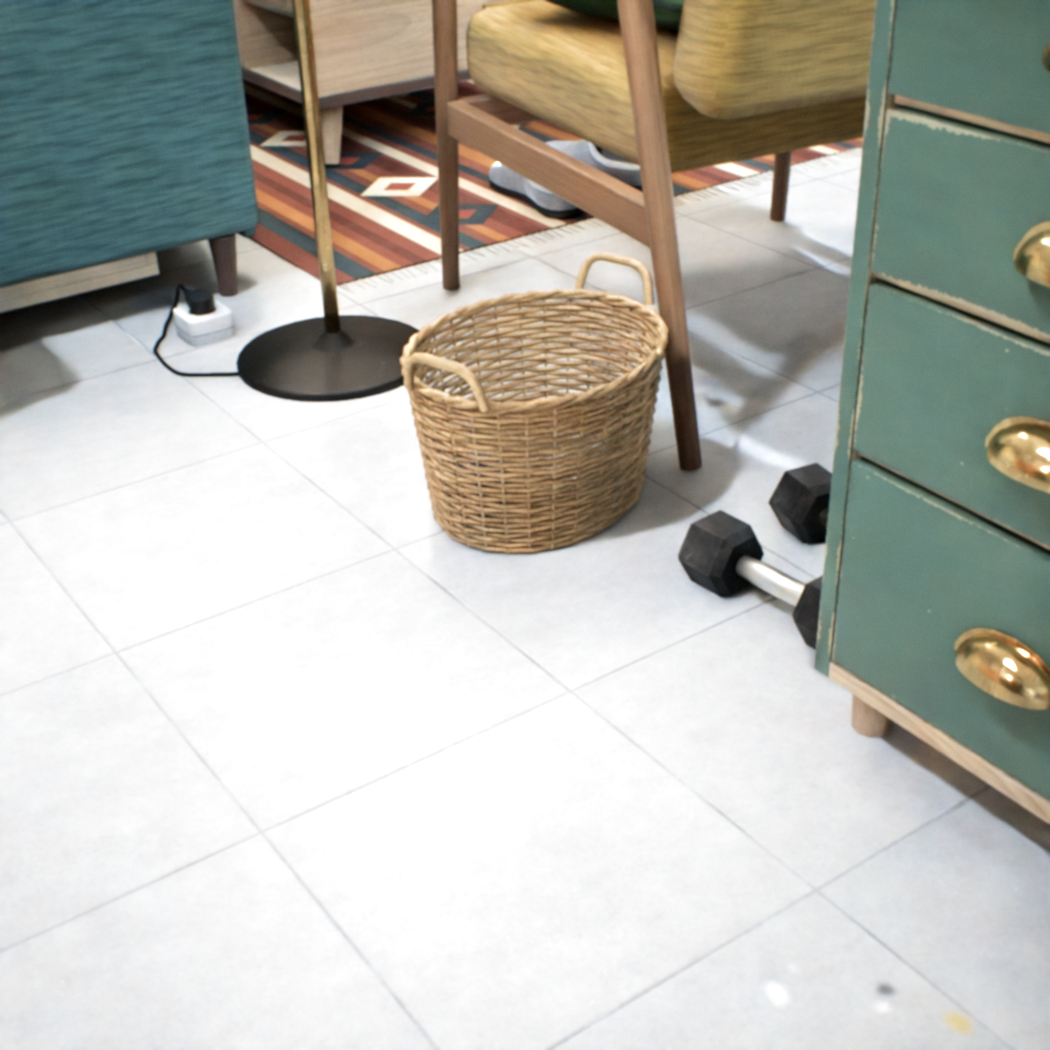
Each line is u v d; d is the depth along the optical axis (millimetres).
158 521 1723
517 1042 1063
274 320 2241
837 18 1635
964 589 1154
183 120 2149
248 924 1169
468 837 1249
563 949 1138
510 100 2089
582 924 1160
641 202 1738
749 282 2326
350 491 1774
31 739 1378
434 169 2869
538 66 1975
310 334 2133
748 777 1306
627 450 1641
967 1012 1076
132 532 1703
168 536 1693
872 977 1106
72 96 2042
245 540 1681
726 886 1191
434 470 1629
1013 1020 1068
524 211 2639
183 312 2173
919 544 1180
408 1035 1070
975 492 1113
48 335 2213
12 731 1389
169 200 2186
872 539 1224
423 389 1557
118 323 2247
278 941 1152
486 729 1374
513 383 1818
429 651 1484
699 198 2689
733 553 1523
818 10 1615
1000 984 1097
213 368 2094
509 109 2210
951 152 1033
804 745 1342
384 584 1593
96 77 2051
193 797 1302
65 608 1569
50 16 1982
